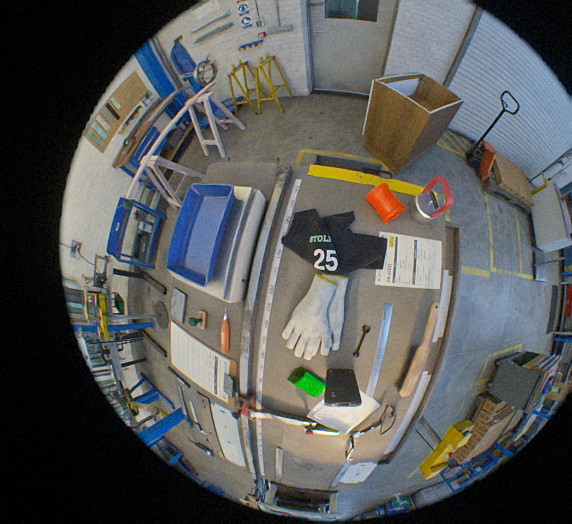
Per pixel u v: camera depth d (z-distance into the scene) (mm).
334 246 460
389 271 466
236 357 398
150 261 1355
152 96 756
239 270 393
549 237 1103
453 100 1031
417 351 363
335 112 1820
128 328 727
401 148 1293
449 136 1823
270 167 533
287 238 468
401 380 394
